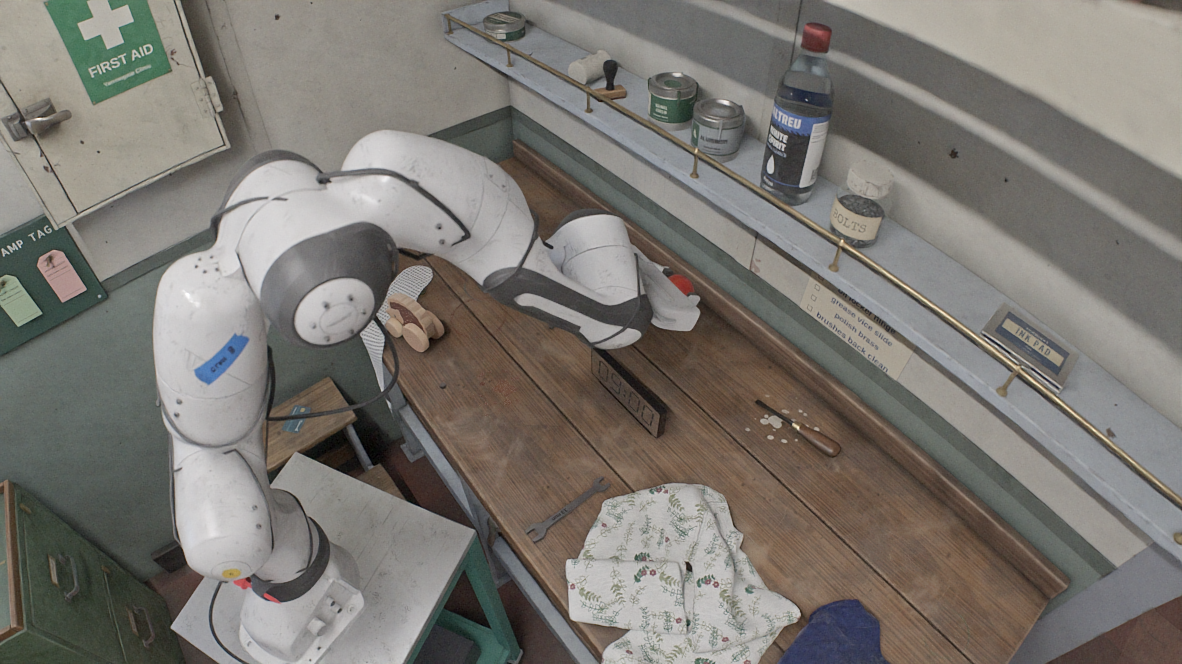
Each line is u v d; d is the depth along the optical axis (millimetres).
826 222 814
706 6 908
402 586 917
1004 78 244
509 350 1186
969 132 665
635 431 1059
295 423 1599
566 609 854
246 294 508
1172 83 184
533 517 952
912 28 271
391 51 1287
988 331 643
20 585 974
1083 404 597
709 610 811
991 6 231
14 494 1112
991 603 818
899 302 709
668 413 1083
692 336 1204
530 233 637
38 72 754
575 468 1011
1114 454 550
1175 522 490
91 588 1240
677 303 929
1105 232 570
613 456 1026
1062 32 211
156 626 1484
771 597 832
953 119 675
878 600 841
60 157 848
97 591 1262
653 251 1326
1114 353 614
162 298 475
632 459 1022
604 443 1044
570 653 1401
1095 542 724
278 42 1118
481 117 1540
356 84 1284
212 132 1011
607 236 780
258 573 752
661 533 911
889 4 274
